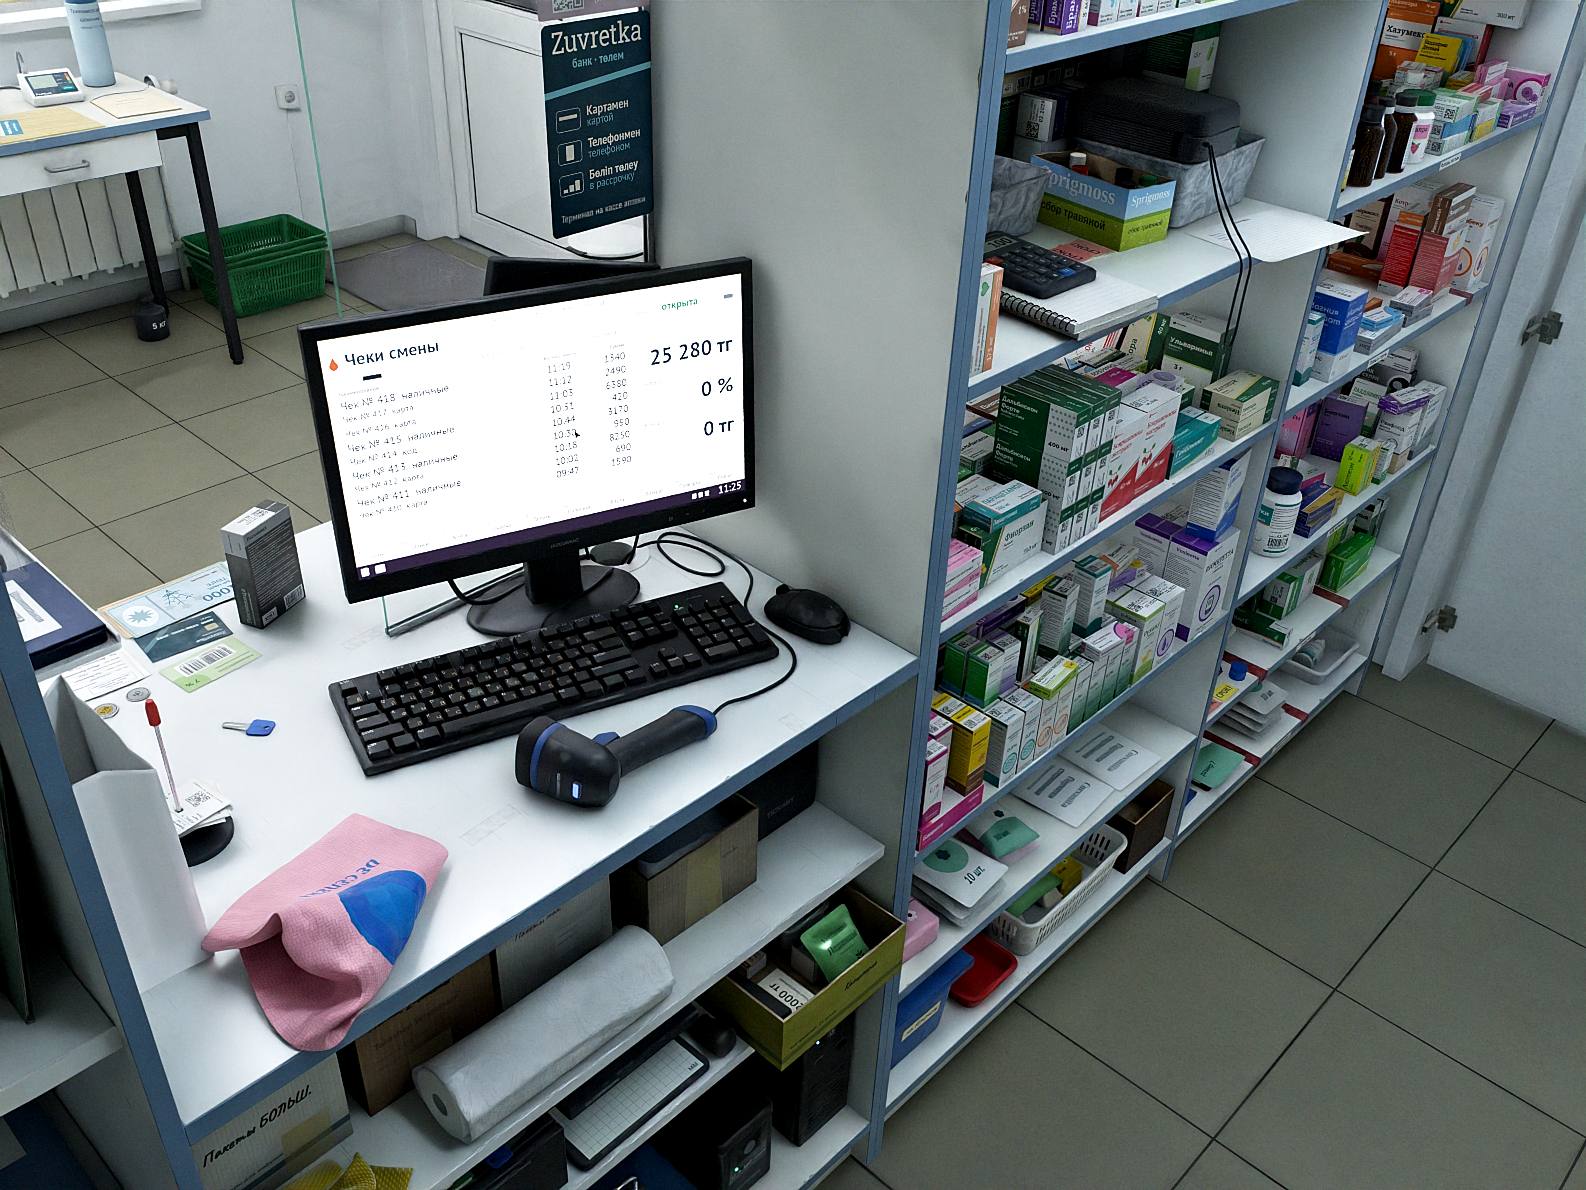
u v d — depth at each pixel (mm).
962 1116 2077
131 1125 1053
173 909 1085
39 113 3685
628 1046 1432
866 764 1642
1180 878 2511
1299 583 2575
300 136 4762
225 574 1587
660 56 1429
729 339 1465
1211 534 2032
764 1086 1901
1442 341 2579
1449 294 2430
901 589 1484
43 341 4269
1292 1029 2235
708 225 1476
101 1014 938
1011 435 1634
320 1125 1284
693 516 1540
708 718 1358
